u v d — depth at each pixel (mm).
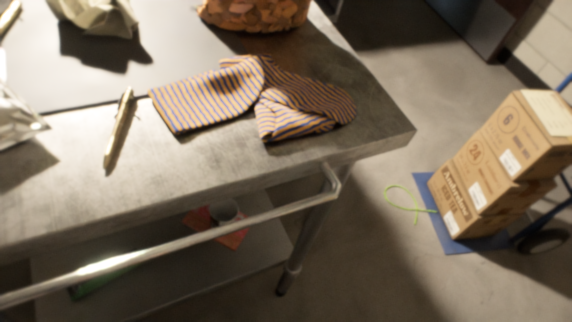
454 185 1542
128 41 596
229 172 488
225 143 515
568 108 1246
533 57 2281
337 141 555
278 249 1142
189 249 1092
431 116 2028
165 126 514
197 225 1123
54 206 419
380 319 1325
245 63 580
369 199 1627
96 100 513
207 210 1157
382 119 601
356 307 1336
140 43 598
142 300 987
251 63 582
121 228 455
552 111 1213
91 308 954
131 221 453
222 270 1073
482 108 2153
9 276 1190
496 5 2278
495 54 2371
